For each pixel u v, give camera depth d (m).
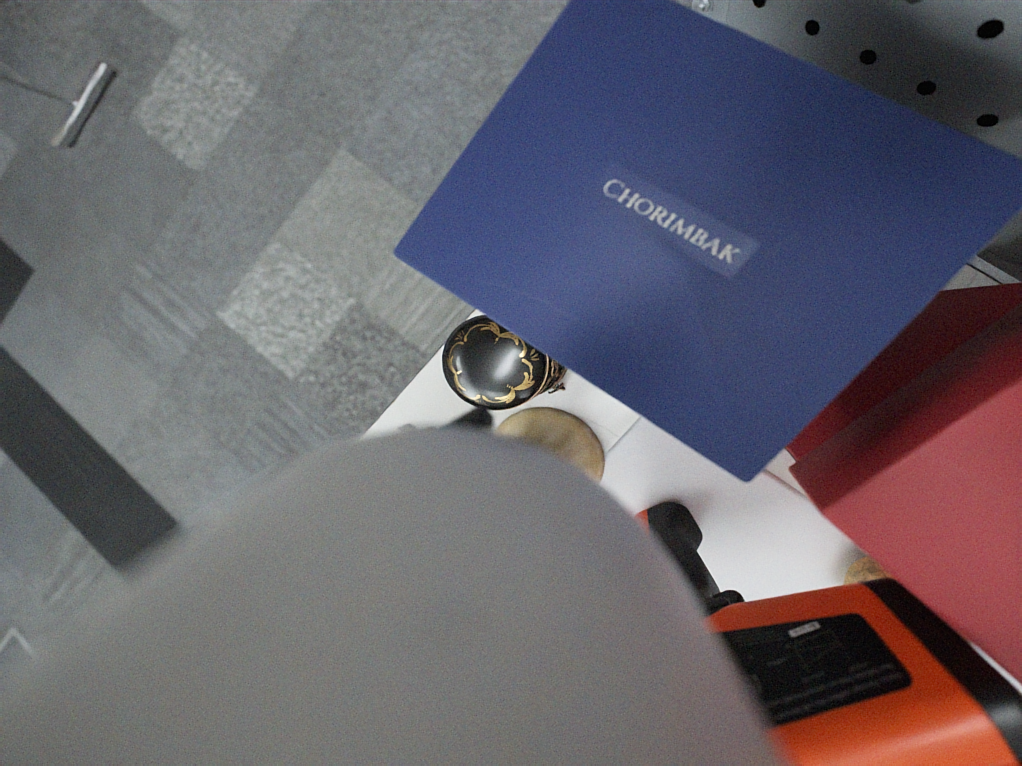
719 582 0.211
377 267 1.283
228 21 1.371
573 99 0.098
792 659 0.095
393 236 1.268
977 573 0.084
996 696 0.073
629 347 0.097
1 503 1.683
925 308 0.150
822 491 0.095
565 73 0.098
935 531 0.085
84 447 1.574
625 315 0.097
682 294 0.094
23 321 1.622
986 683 0.075
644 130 0.095
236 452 1.422
